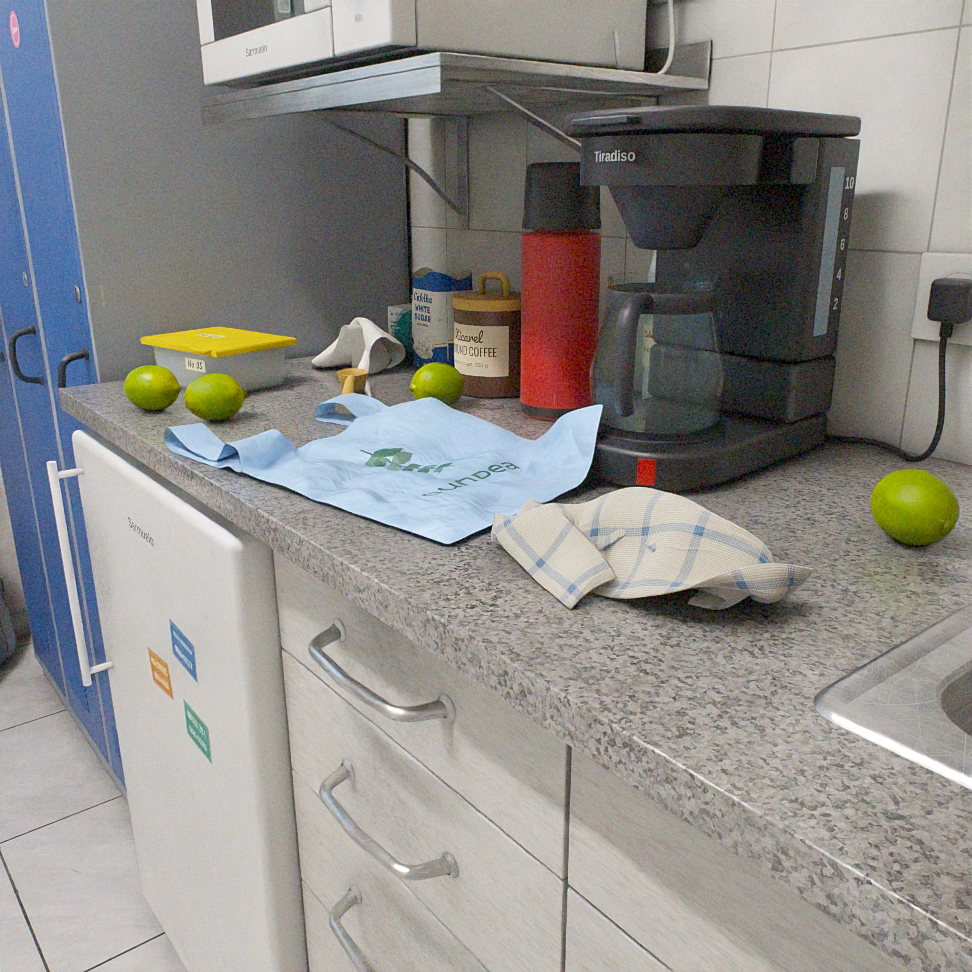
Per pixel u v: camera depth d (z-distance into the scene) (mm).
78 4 1177
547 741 585
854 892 370
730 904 484
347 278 1517
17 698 2183
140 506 1063
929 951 348
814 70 938
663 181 744
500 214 1369
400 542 710
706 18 1025
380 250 1542
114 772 1790
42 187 1342
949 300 845
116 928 1502
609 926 573
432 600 610
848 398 982
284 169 1403
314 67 1039
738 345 912
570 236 1005
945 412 902
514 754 619
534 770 604
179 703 1101
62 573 1794
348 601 772
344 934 831
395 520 741
